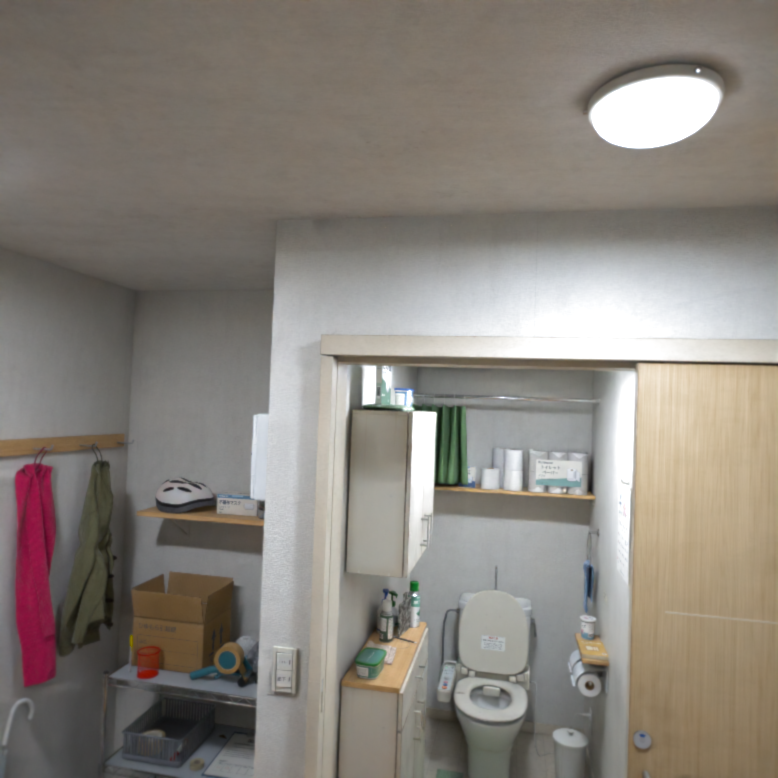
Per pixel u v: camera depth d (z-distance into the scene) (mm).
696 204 1455
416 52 877
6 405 2172
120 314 2782
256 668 2383
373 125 1109
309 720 1586
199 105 1058
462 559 3661
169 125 1139
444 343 1535
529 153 1204
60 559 2458
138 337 2874
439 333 1599
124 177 1416
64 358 2445
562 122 1071
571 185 1364
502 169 1288
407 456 2175
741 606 1386
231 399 2765
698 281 1471
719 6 756
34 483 2268
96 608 2433
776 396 1385
